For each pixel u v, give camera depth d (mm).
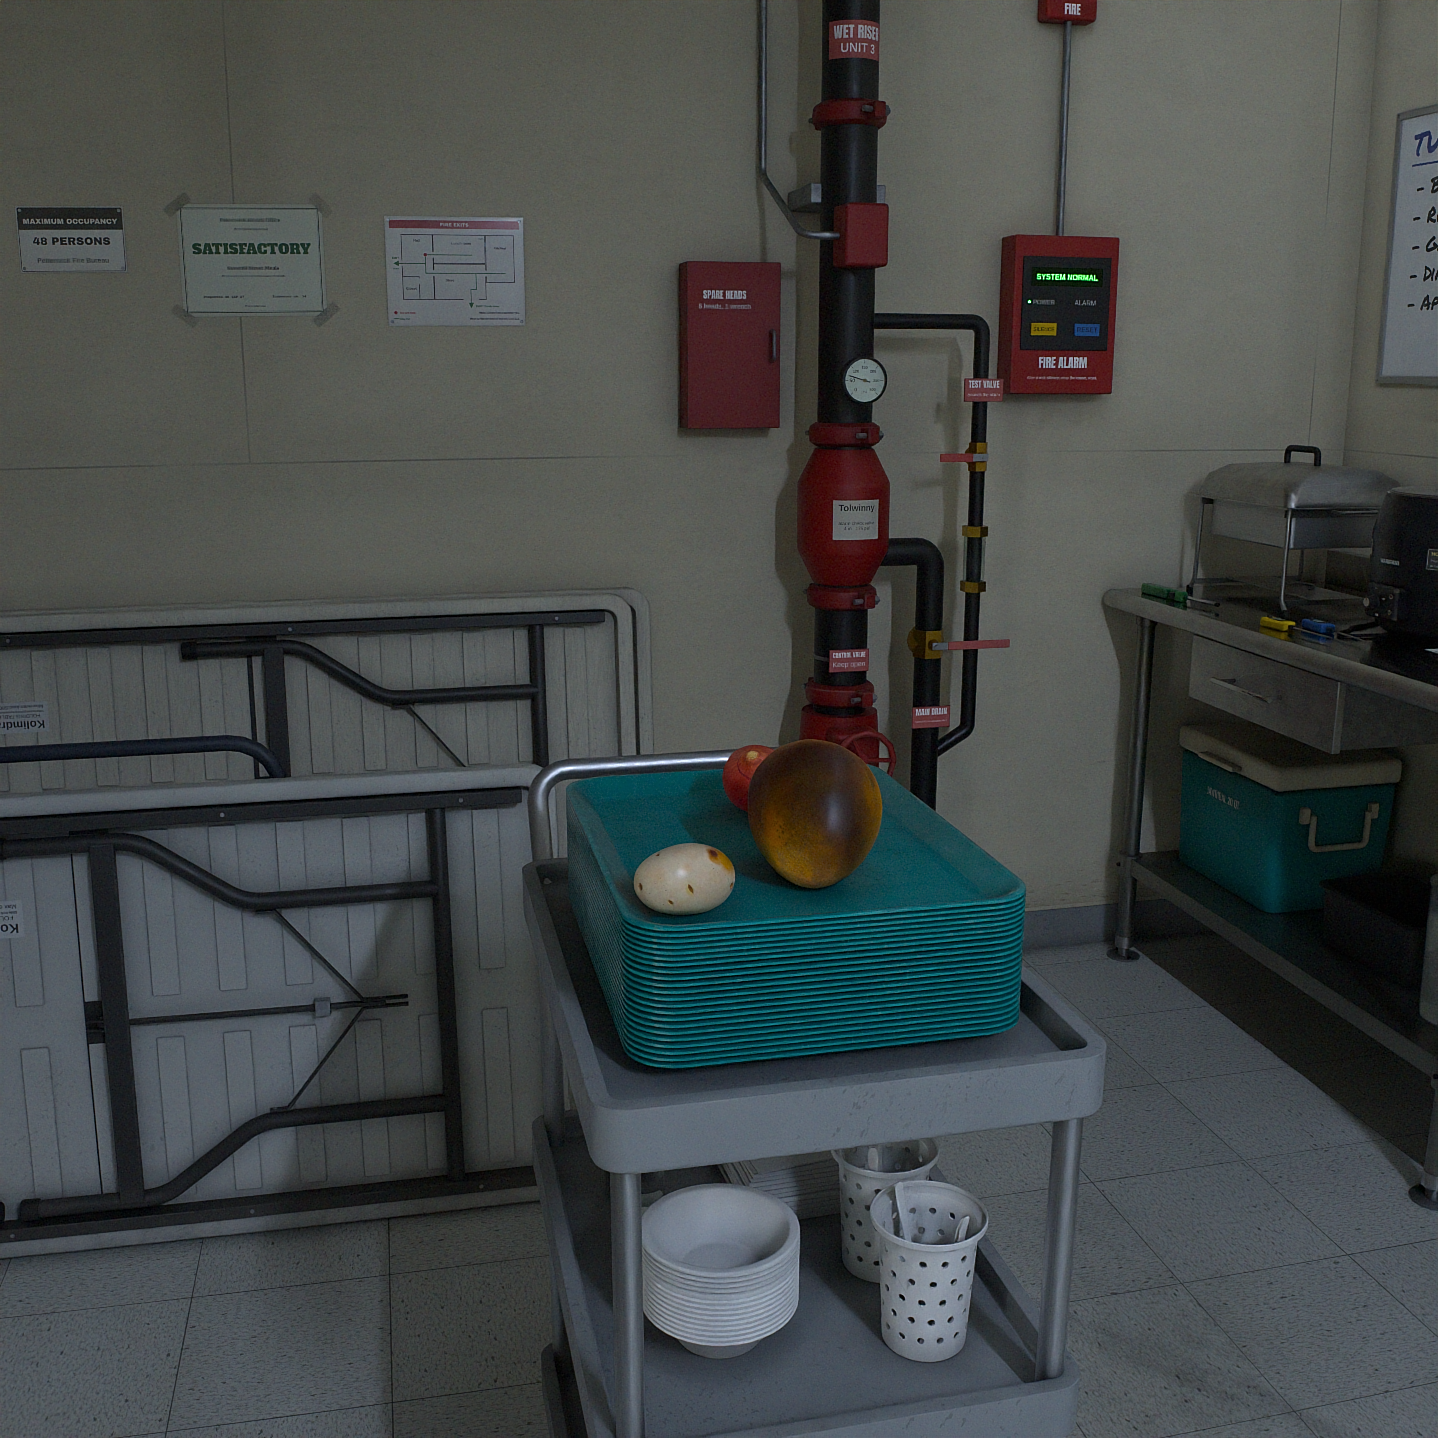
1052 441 3273
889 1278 1324
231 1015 2317
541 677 2954
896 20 2985
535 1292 2221
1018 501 3287
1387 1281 2224
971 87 3051
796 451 3148
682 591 3163
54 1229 2275
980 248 3135
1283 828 3022
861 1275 1450
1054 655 3395
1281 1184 2505
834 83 2787
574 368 3004
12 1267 2266
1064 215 3159
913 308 3133
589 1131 1125
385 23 2773
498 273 2925
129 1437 1897
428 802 2338
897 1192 1356
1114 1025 3136
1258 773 3054
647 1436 1233
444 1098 2402
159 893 2294
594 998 1352
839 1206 1566
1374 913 2734
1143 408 3304
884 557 3038
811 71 2971
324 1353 2075
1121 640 3425
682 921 1208
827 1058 1232
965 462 3238
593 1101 1110
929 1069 1158
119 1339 2097
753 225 3017
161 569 2913
